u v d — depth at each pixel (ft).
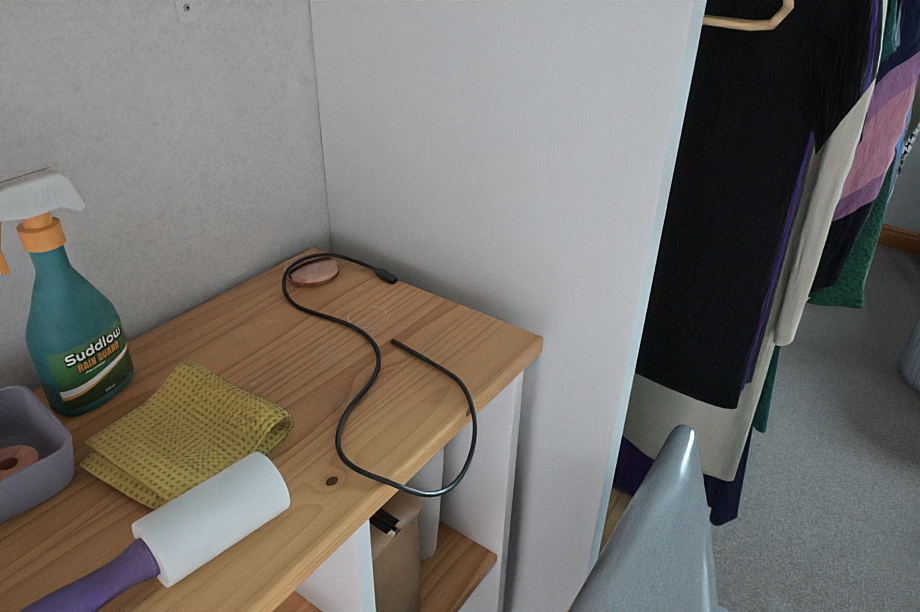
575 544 3.176
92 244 2.291
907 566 5.190
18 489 1.728
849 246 4.351
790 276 3.592
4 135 1.963
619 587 2.290
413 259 2.985
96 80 2.127
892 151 4.093
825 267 4.432
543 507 3.195
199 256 2.668
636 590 2.304
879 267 9.197
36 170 1.863
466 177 2.621
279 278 2.831
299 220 3.053
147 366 2.320
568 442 2.916
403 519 2.429
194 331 2.499
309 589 2.345
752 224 3.090
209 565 1.666
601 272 2.451
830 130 2.570
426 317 2.607
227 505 1.633
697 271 3.354
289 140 2.854
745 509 5.635
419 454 2.004
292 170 2.922
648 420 4.574
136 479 1.829
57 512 1.791
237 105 2.586
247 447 1.913
